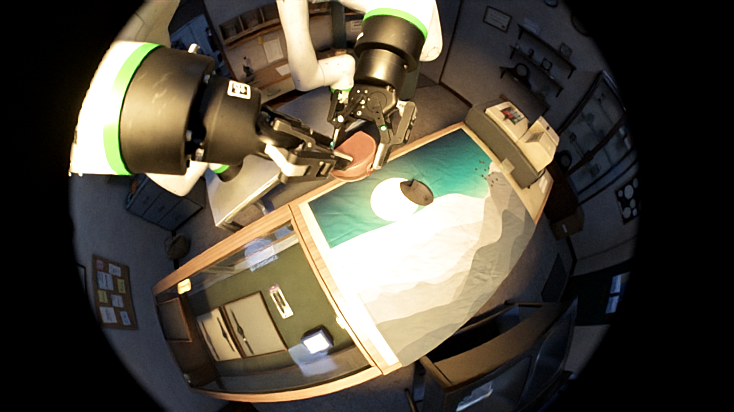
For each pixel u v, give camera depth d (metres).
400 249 0.439
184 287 0.367
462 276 0.392
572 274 0.795
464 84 1.983
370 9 0.136
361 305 0.380
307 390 0.255
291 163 0.110
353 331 0.351
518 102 1.314
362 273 0.416
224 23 0.541
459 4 0.961
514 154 0.472
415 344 0.320
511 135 0.466
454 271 0.401
